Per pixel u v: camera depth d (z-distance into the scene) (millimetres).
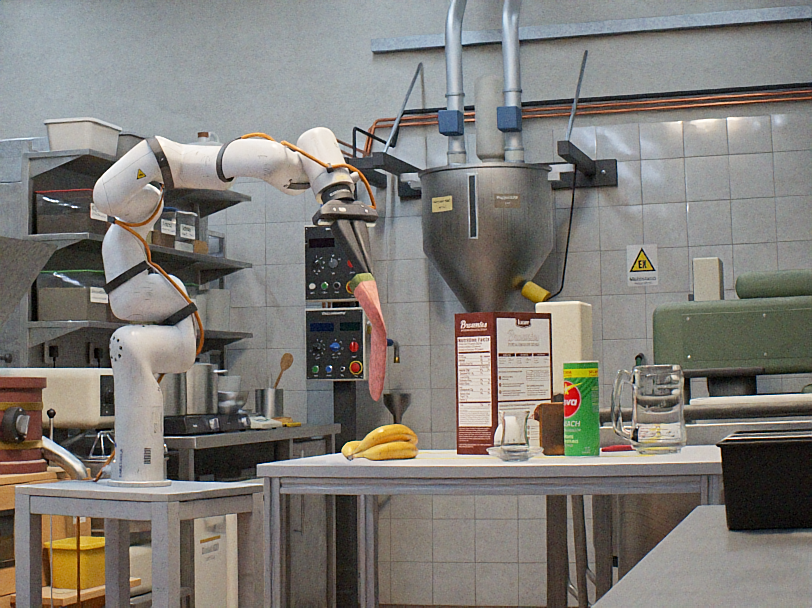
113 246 3263
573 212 7500
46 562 4632
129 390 3161
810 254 7081
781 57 7255
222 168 3124
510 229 6878
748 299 5382
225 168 3115
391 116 7884
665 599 1249
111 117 8415
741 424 3309
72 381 5107
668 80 7430
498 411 3185
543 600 7272
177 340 3218
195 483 3235
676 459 2778
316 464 2967
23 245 4761
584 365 2983
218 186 3187
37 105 8579
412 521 7548
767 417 3308
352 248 2960
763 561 1461
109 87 8444
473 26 7803
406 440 3123
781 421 3286
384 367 2890
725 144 7292
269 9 8192
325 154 3056
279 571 2957
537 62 7666
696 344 5400
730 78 7327
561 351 3475
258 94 8145
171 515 2945
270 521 2981
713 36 7383
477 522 7439
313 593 6544
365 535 3466
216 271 7157
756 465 1769
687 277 7266
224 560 5669
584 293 7425
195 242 6741
